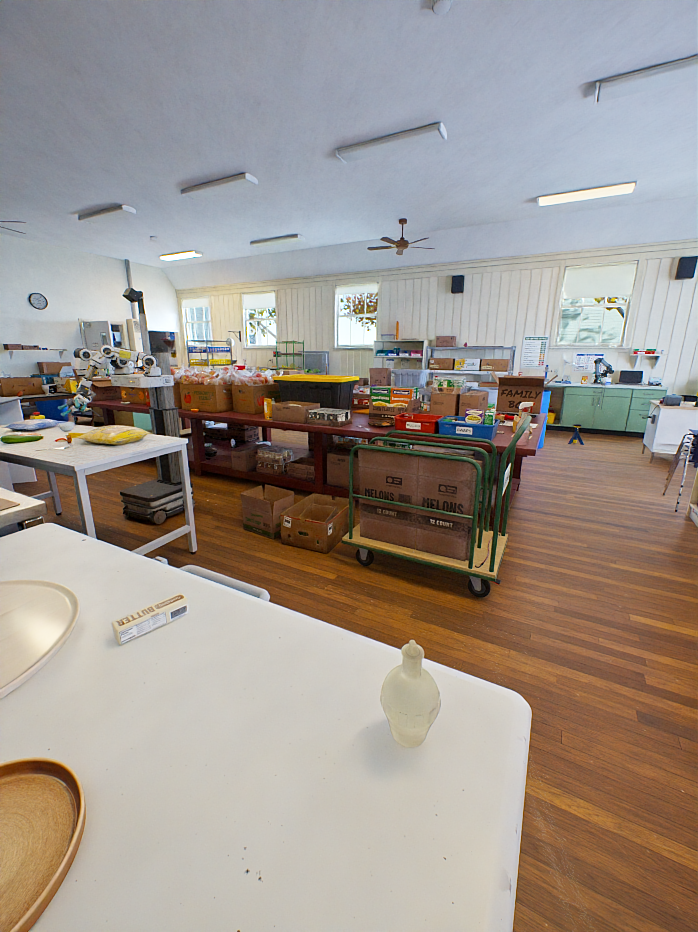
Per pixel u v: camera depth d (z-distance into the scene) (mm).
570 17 2764
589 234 6715
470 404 3102
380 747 495
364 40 2979
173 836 403
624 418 6641
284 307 10051
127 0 2653
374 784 452
